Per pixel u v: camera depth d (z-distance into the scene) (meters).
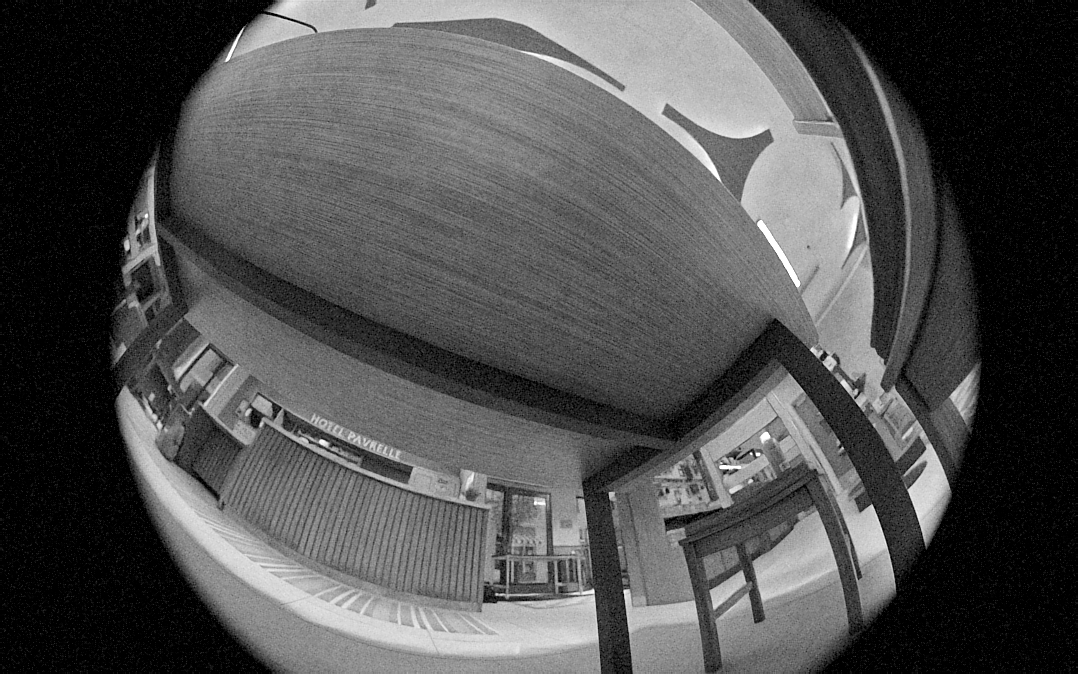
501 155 0.226
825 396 0.229
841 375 0.823
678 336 0.386
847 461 1.740
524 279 0.321
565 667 0.326
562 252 0.300
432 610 0.987
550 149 0.224
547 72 0.166
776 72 0.128
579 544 4.043
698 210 0.262
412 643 0.373
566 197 0.259
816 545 0.572
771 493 0.345
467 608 1.213
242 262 0.231
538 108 0.194
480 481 2.959
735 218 0.263
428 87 0.164
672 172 0.235
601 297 0.340
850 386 0.742
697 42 0.946
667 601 0.993
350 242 0.268
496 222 0.274
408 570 1.246
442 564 1.428
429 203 0.253
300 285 0.294
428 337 0.372
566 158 0.231
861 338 2.037
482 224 0.274
